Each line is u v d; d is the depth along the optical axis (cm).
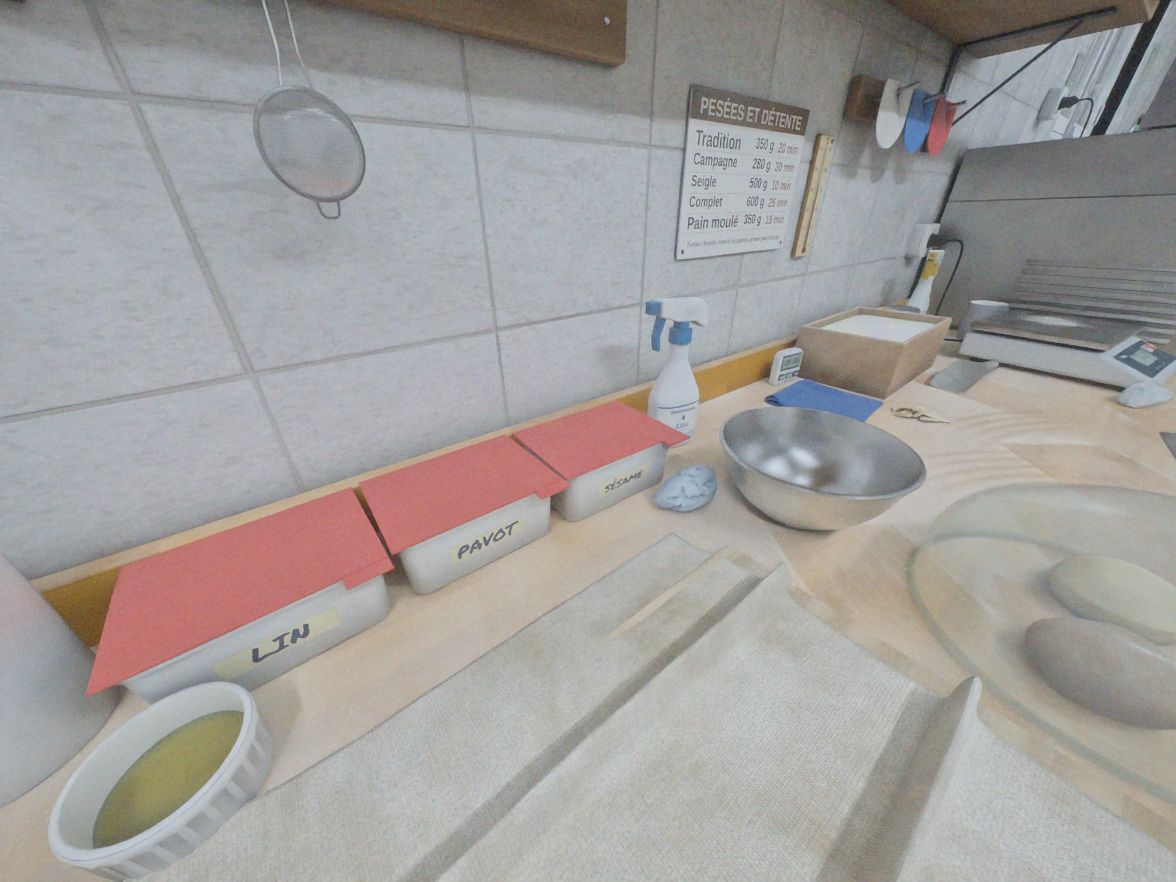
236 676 30.4
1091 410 72.3
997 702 30.2
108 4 25.9
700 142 57.1
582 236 52.4
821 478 52.7
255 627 29.7
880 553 43.4
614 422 54.6
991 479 54.7
